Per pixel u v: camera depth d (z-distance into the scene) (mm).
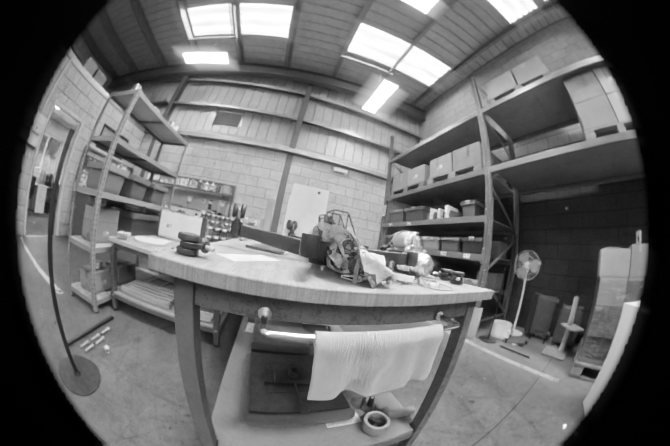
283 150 4082
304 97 4345
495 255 2282
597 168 688
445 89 4204
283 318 342
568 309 992
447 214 2788
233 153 3855
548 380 542
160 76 3067
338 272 529
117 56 1692
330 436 423
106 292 824
